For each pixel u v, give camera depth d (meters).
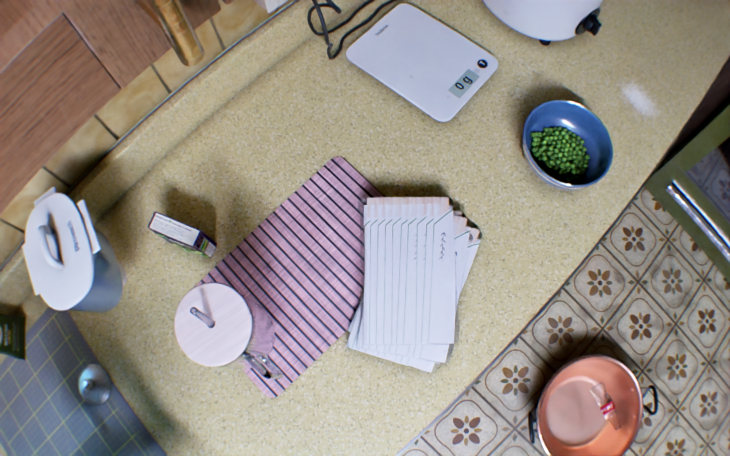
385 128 0.791
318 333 0.699
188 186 0.769
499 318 0.703
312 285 0.719
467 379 0.679
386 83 0.796
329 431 0.660
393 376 0.682
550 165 0.743
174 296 0.718
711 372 1.516
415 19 0.836
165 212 0.757
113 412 0.662
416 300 0.674
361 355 0.691
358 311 0.691
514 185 0.761
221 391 0.677
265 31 0.747
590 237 0.735
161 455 0.644
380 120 0.796
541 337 1.581
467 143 0.782
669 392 1.505
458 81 0.795
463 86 0.792
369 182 0.763
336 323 0.703
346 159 0.777
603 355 1.415
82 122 0.225
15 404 0.658
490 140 0.783
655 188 1.622
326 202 0.754
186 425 0.661
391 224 0.701
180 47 0.191
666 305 1.597
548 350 1.568
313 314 0.707
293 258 0.730
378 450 0.652
